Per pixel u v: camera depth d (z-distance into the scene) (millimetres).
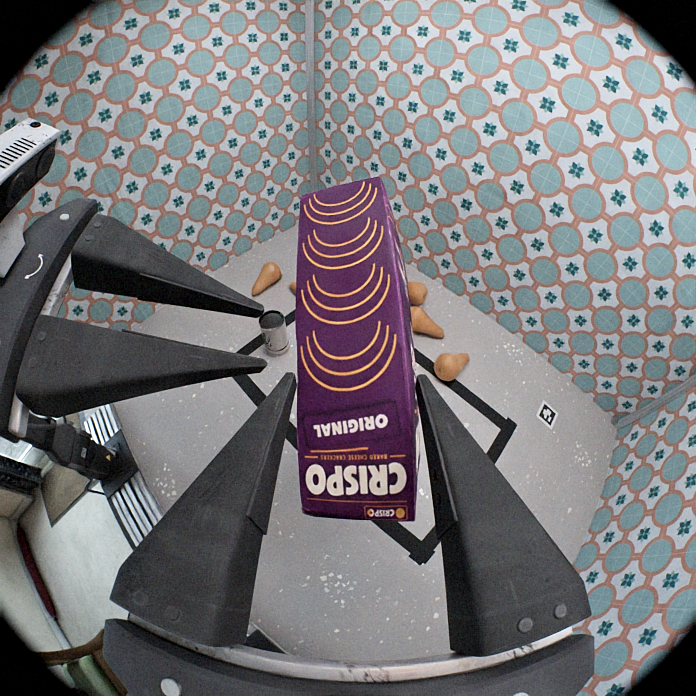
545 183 403
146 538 56
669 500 231
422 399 122
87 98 206
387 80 450
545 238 484
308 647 311
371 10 297
